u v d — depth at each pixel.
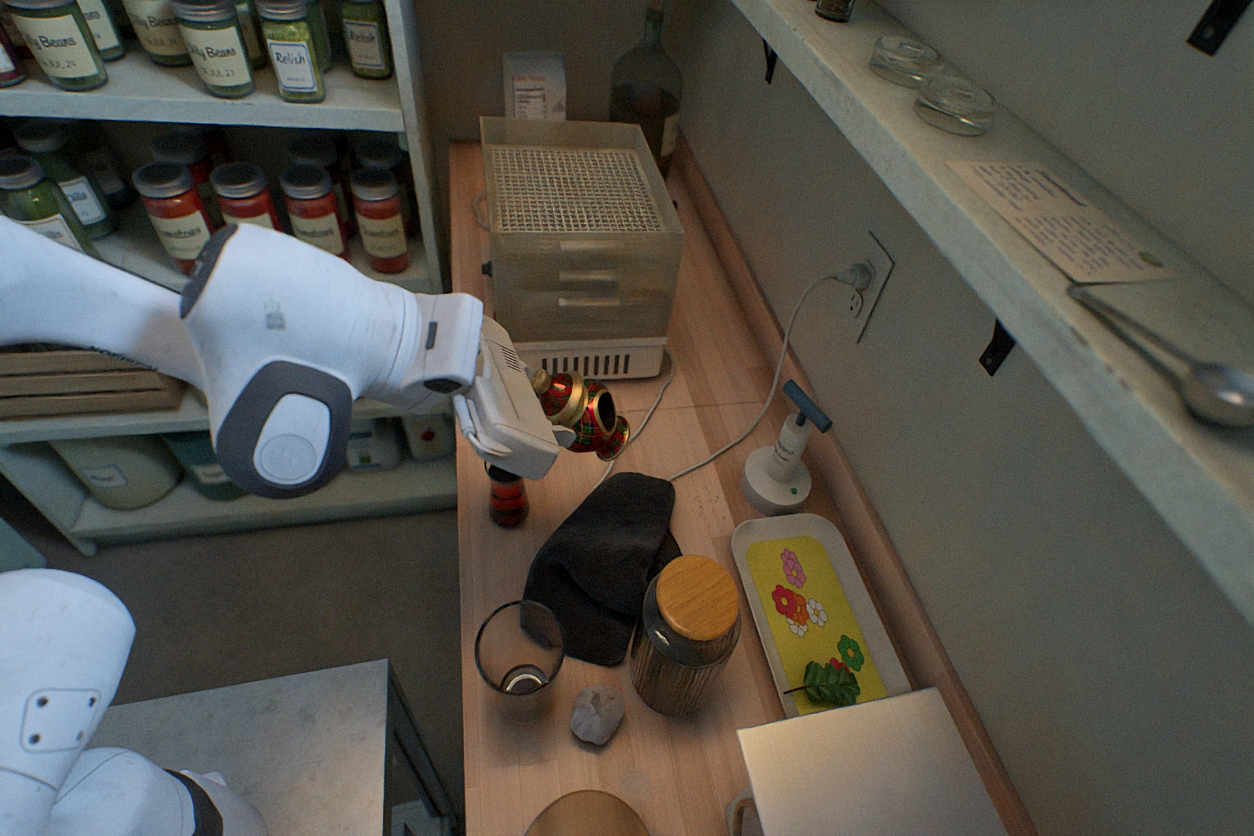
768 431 0.963
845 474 0.850
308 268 0.415
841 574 0.812
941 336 0.668
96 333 0.438
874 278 0.766
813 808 0.449
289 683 0.759
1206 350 0.350
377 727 0.742
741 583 0.787
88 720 0.413
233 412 0.419
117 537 1.631
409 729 0.891
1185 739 0.454
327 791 0.694
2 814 0.357
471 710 0.646
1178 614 0.452
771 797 0.450
